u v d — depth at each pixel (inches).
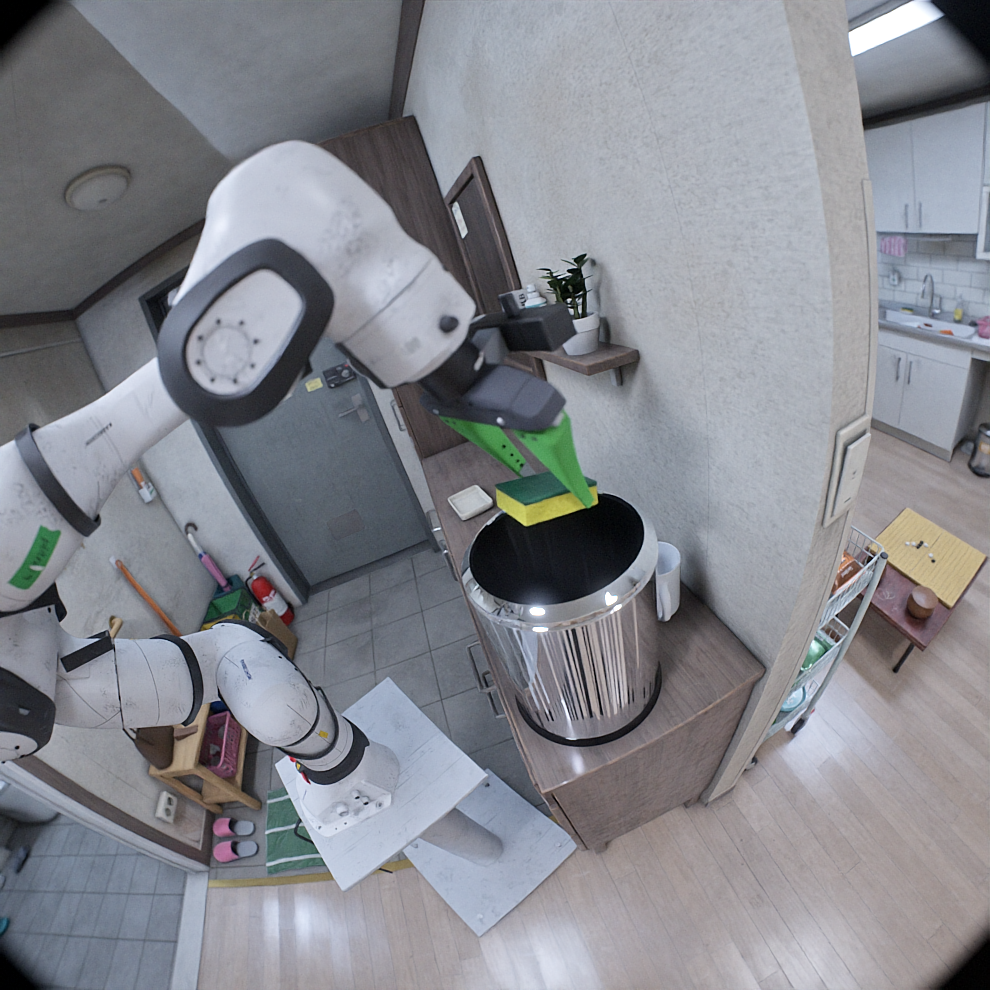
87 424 8.26
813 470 13.26
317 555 99.44
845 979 13.79
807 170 7.41
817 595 17.32
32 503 6.06
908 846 19.98
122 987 20.30
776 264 10.82
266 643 19.04
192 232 53.83
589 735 19.89
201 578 81.55
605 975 22.75
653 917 27.01
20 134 12.67
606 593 14.74
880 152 47.36
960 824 18.23
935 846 18.29
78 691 9.85
